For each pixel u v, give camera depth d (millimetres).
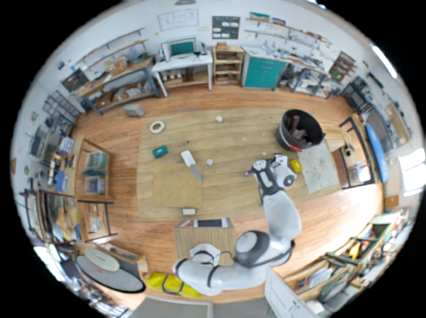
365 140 1045
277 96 2213
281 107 2112
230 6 563
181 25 956
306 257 1276
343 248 1074
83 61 791
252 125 965
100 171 1382
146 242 1391
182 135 934
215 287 247
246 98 2156
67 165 888
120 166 1740
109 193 1597
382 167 810
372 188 1575
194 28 1080
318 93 2294
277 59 1400
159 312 513
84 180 1641
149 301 760
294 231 285
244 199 796
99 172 1372
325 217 1485
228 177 840
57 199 1090
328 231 1397
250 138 928
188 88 2252
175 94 2199
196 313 648
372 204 1446
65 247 772
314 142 774
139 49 1265
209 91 2211
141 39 1038
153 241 1404
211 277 272
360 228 1305
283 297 572
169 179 830
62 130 1659
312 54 1401
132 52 1271
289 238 291
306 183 822
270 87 2155
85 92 1265
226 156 884
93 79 1444
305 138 898
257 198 797
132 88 1759
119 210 1522
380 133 1602
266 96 2195
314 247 1327
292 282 898
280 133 812
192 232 713
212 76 2394
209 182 829
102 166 1562
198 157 881
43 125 939
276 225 321
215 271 295
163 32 1034
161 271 1231
